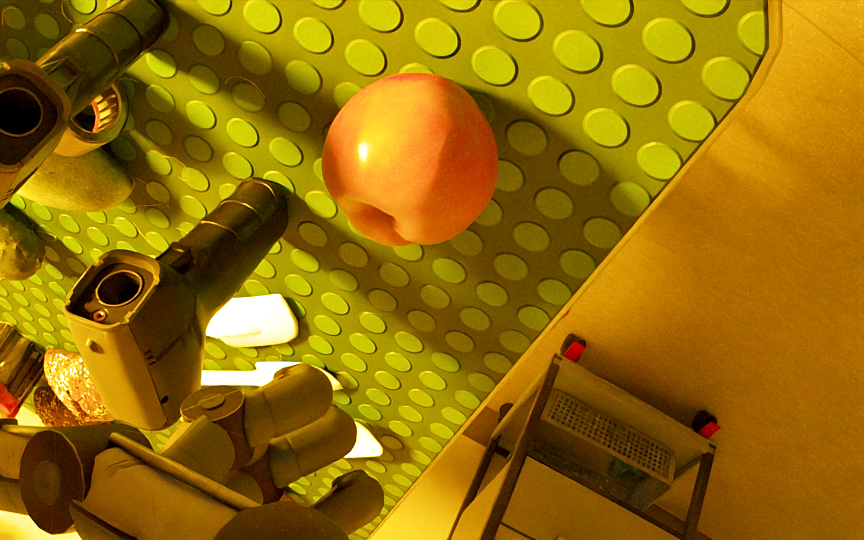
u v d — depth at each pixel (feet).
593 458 5.834
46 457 0.353
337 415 0.595
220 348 1.967
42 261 1.802
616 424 5.256
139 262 1.039
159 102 1.211
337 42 0.971
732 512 6.080
